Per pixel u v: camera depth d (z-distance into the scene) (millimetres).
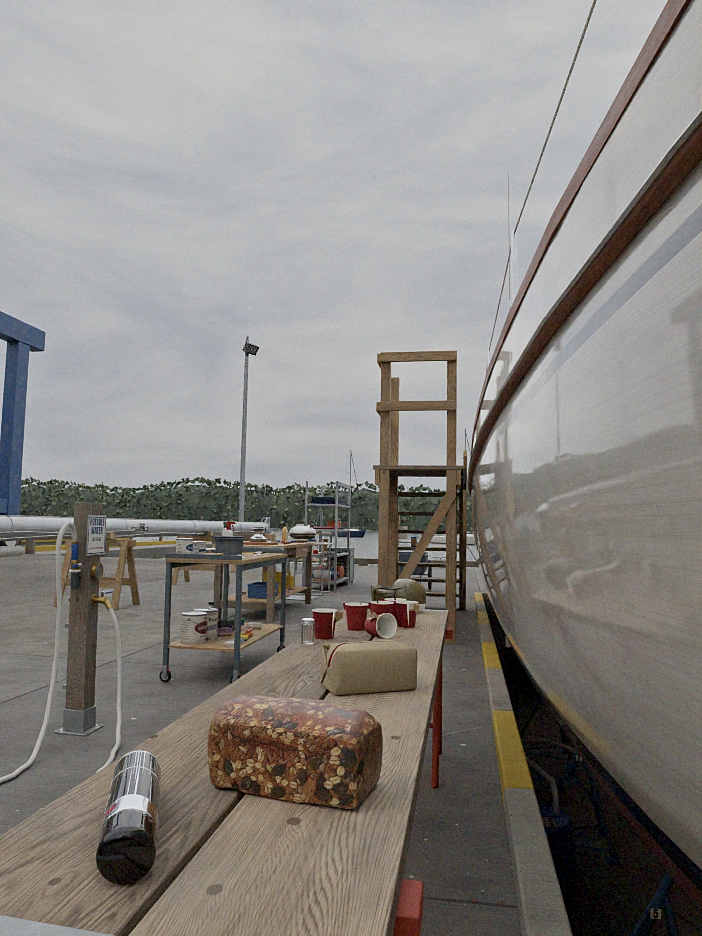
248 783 928
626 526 1053
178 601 8476
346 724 912
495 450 2373
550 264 1430
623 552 1077
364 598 9301
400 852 775
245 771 931
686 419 832
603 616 1224
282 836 809
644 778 1238
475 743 3117
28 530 6451
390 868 736
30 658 4772
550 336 1409
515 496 1951
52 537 6880
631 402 992
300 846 785
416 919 714
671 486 885
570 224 1274
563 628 1551
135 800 754
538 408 1568
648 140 908
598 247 1027
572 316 1263
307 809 890
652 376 915
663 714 1037
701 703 899
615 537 1103
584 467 1226
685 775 1017
